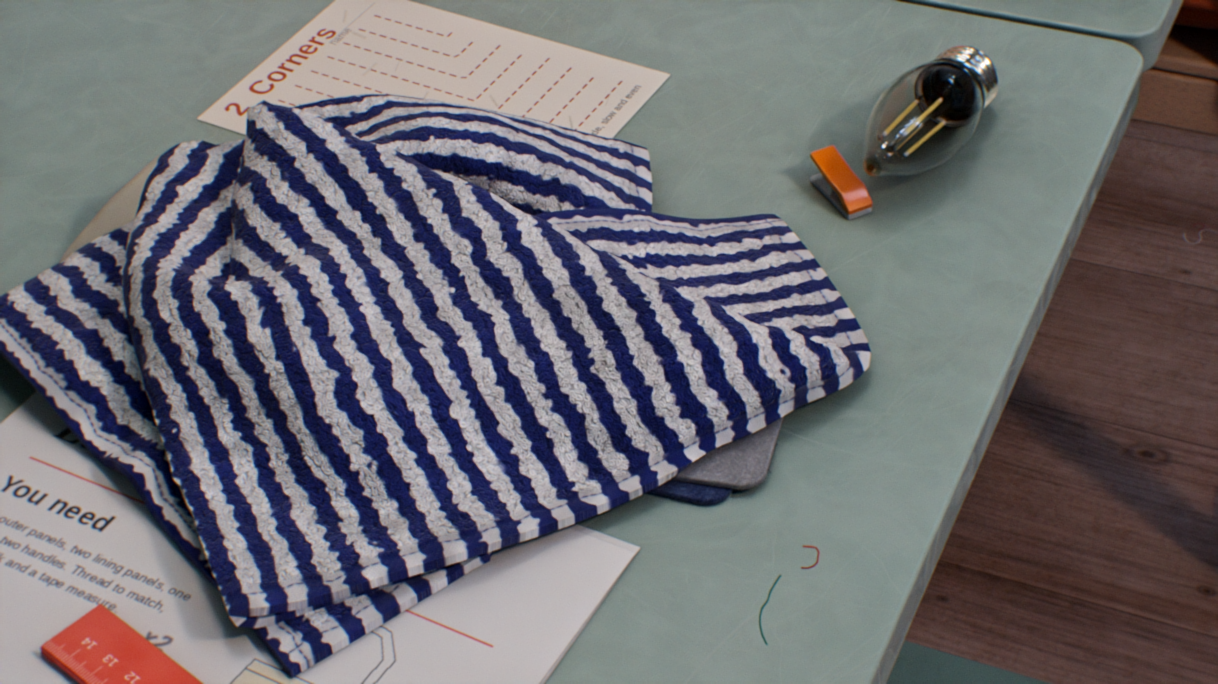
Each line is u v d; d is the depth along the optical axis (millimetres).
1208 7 1287
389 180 705
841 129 803
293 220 704
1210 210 1929
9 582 649
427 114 745
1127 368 1780
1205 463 1695
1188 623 1574
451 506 648
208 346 671
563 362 668
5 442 695
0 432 698
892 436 679
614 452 661
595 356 667
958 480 665
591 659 617
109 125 826
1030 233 752
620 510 661
